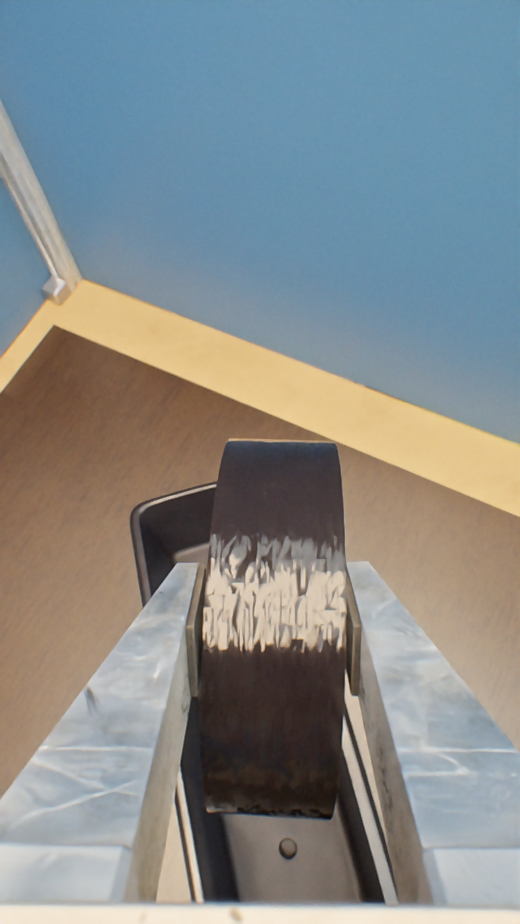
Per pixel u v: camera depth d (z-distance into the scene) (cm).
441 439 50.4
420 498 48.1
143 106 38.0
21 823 9.5
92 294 60.0
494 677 42.0
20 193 49.5
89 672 44.0
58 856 8.6
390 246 38.1
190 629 15.0
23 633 45.5
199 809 33.6
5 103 44.0
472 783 10.1
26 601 46.6
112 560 47.6
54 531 49.0
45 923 6.5
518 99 27.2
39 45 37.9
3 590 47.1
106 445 52.2
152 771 10.7
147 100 37.5
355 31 28.1
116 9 33.1
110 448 52.0
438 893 8.0
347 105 31.4
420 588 45.0
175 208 44.9
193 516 42.3
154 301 58.0
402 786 10.3
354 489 48.8
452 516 47.3
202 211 43.8
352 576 16.9
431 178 32.7
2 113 44.4
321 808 17.1
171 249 49.6
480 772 10.3
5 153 46.0
